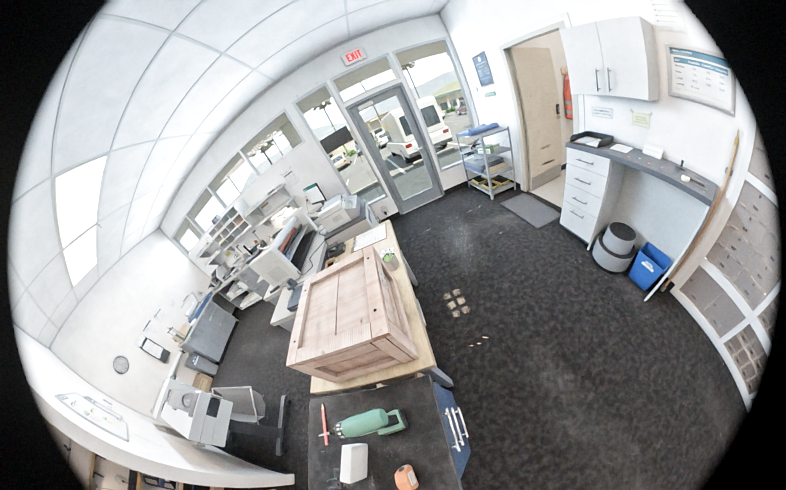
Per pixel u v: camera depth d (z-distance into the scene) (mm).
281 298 1244
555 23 424
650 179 519
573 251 1323
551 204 1864
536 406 747
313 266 1369
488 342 1222
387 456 380
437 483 277
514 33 800
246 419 1084
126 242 1247
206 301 2663
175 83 476
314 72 1654
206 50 448
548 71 1166
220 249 2760
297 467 894
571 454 419
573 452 420
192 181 2036
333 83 1820
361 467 345
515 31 773
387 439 424
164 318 1907
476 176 3044
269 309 3036
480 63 1485
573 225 1321
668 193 403
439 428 402
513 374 970
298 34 926
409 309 785
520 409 786
